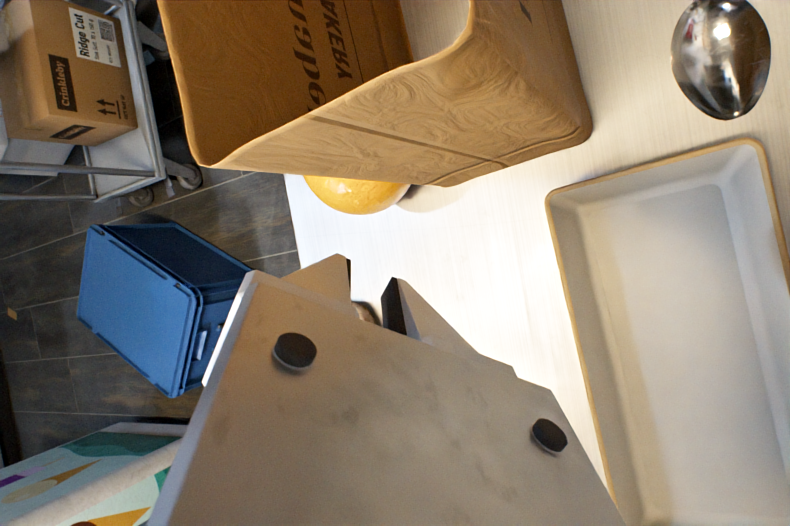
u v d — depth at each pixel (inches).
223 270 66.65
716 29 9.12
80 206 89.91
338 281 4.85
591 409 9.91
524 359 11.88
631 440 10.64
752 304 9.29
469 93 5.52
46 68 56.62
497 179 11.71
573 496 2.79
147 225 71.75
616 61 10.15
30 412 110.20
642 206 10.07
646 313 10.26
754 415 9.51
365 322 3.40
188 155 73.18
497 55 4.81
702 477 10.08
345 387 2.68
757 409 9.47
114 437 75.20
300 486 1.99
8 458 113.56
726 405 9.72
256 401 2.28
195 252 69.29
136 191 75.63
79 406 98.57
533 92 6.23
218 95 6.49
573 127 8.91
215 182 70.87
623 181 9.45
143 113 64.13
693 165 8.94
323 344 2.93
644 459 10.61
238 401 2.23
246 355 2.52
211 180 71.25
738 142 8.20
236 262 69.73
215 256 70.25
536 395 3.65
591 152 10.59
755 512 9.68
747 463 9.66
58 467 65.38
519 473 2.74
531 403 3.51
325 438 2.28
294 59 8.13
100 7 72.01
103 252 65.32
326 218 14.46
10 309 109.33
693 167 9.04
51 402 104.50
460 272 12.48
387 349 3.22
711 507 10.06
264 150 5.86
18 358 110.16
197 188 73.00
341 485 2.09
